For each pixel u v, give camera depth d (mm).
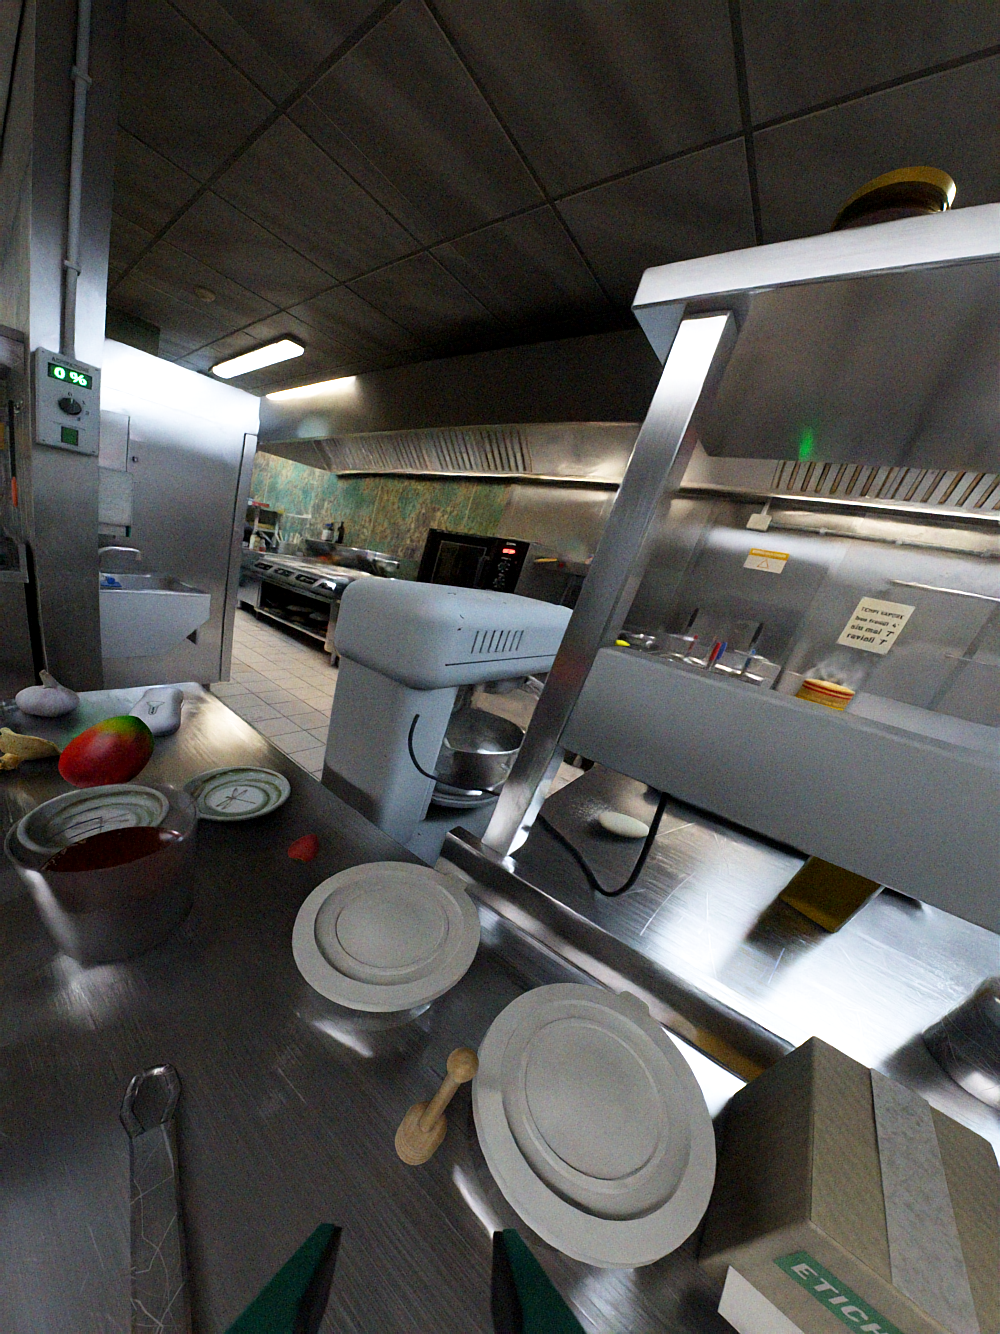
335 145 1078
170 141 1128
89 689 1272
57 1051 171
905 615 1875
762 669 2240
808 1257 115
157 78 935
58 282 823
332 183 1219
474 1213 148
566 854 453
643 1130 154
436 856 732
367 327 2153
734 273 192
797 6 617
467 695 856
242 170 1210
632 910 383
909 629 1877
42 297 817
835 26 632
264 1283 120
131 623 1339
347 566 3899
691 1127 155
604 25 702
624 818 513
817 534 2044
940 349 196
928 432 277
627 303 1576
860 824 203
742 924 386
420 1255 133
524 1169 134
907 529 1825
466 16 725
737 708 233
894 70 674
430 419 2114
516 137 974
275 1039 199
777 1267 121
